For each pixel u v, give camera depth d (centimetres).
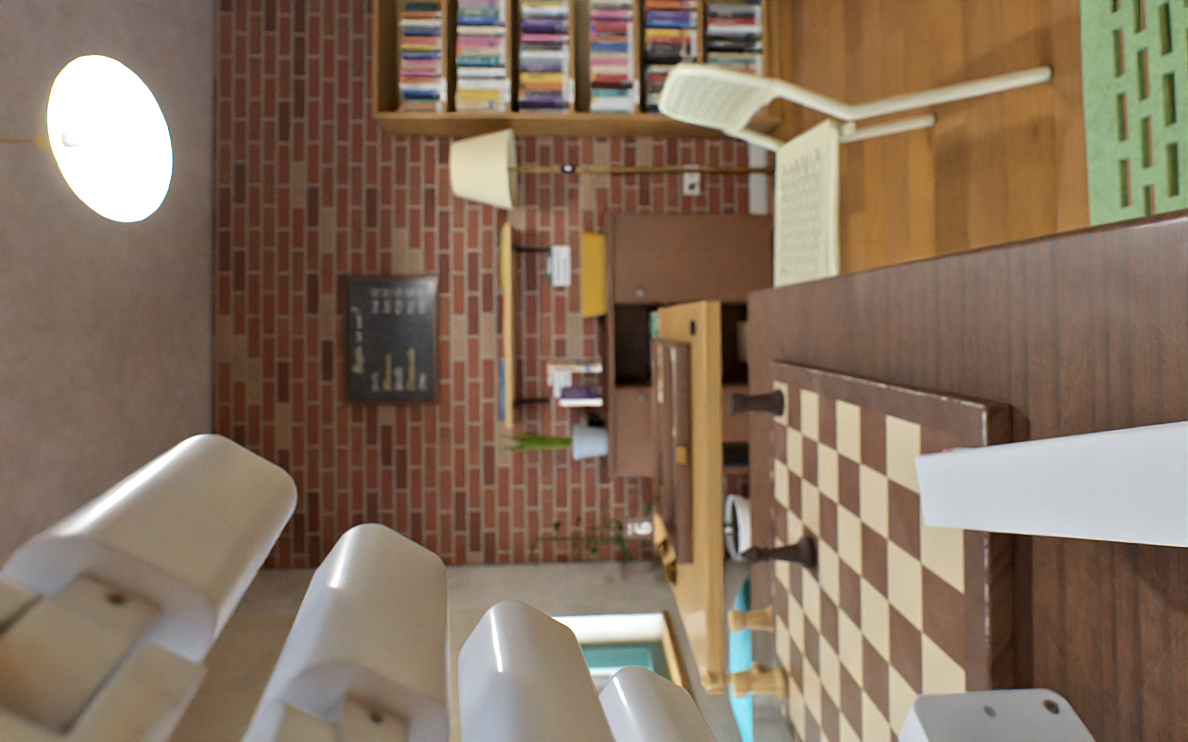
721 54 302.1
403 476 316.6
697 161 328.3
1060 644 26.9
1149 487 15.1
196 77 302.2
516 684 6.2
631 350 323.5
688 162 328.1
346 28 319.3
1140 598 23.0
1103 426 24.6
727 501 306.6
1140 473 15.3
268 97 316.4
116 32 250.3
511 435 320.4
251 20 316.6
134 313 259.3
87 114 150.3
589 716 6.2
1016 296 29.6
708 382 109.7
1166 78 54.8
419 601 6.2
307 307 315.4
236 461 6.4
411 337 317.3
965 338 33.7
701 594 113.3
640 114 296.7
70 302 226.9
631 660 255.6
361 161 318.4
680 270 284.3
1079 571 25.9
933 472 24.6
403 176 319.4
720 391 109.8
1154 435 14.9
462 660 7.4
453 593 284.9
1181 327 21.4
